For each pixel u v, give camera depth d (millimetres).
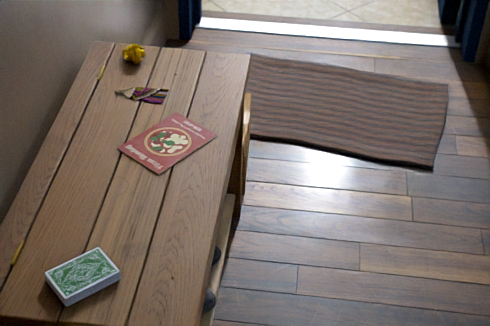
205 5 2788
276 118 2288
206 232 1293
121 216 1318
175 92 1591
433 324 1744
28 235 1280
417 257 1894
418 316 1760
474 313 1771
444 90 2405
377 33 2659
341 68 2484
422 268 1867
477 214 2012
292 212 2000
